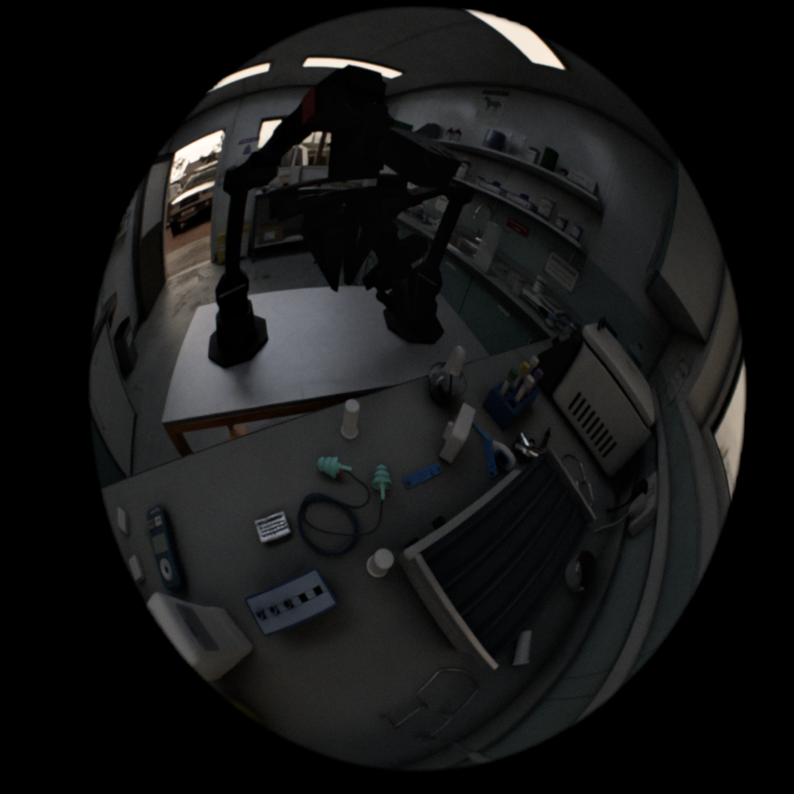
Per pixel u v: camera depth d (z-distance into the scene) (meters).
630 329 1.039
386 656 0.197
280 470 0.327
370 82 0.098
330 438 0.396
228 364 0.474
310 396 0.517
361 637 0.209
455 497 0.395
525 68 0.493
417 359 0.711
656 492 0.287
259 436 0.346
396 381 0.629
